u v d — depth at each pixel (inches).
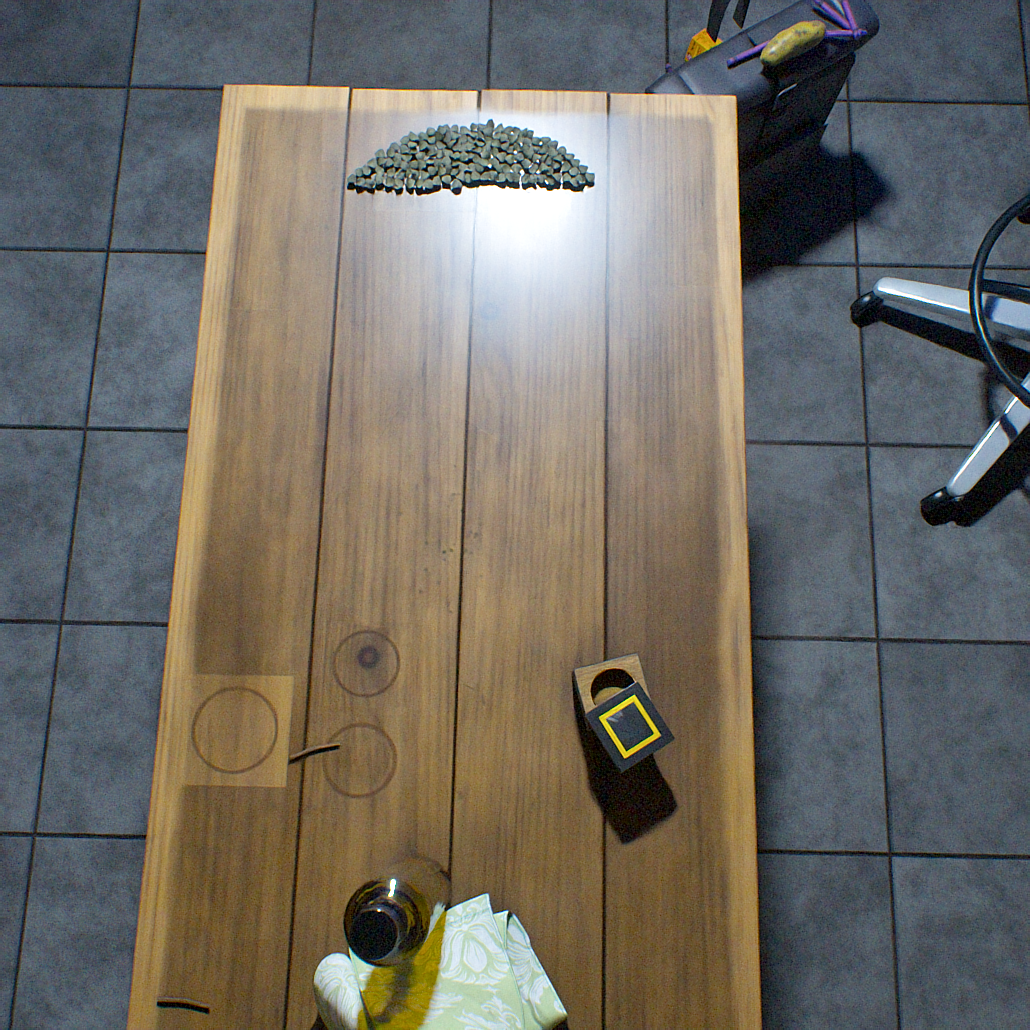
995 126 78.34
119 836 66.76
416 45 80.02
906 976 64.61
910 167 77.55
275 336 43.19
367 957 27.09
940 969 64.70
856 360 74.01
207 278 43.83
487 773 39.14
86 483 72.02
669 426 42.26
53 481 72.04
